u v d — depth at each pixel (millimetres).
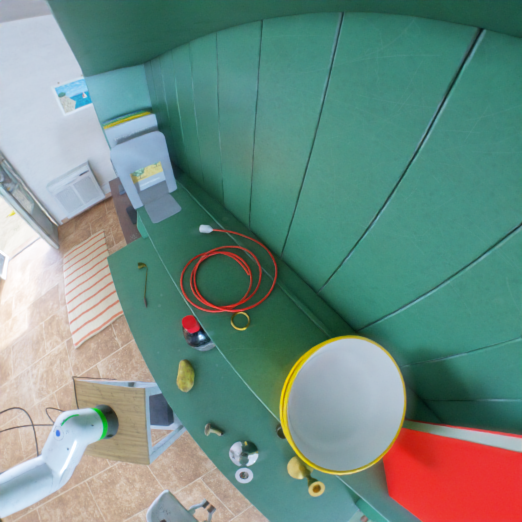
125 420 487
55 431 255
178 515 161
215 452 366
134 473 669
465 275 95
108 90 319
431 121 71
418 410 171
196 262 314
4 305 1160
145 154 319
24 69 607
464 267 95
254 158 240
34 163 1254
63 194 1722
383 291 180
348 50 78
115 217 2126
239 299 280
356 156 133
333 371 191
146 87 385
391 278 164
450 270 106
